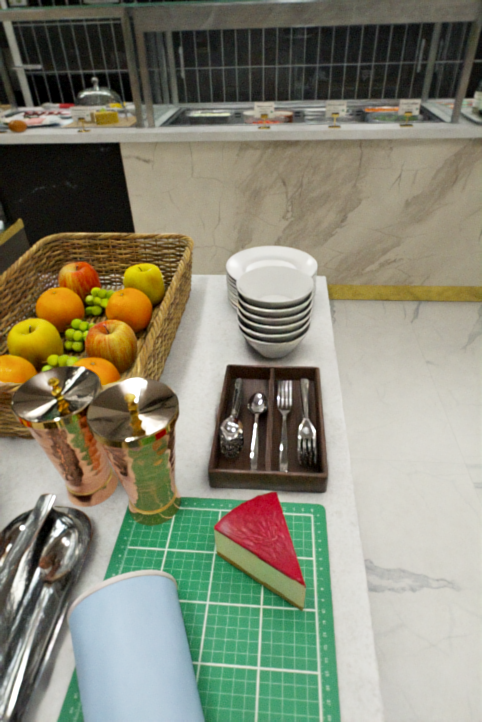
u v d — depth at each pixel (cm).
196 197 236.4
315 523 48.7
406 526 148.5
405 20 192.5
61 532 47.1
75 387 46.0
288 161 222.2
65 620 41.8
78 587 44.2
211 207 239.0
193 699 31.7
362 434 181.2
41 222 251.8
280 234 244.8
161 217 244.5
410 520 150.2
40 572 43.9
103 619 33.5
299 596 40.2
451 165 217.3
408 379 207.2
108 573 45.0
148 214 244.0
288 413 60.6
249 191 232.4
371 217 235.3
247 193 233.1
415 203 229.3
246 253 86.8
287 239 246.1
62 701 36.8
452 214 231.0
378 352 224.1
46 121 245.4
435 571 136.4
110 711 29.7
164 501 48.0
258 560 41.3
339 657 38.8
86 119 220.4
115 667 31.3
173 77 264.6
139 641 32.4
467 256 243.7
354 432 182.1
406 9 190.3
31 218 250.8
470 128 205.4
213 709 35.9
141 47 205.9
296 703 36.1
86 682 31.8
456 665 116.8
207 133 215.6
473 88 347.3
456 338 231.6
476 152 213.0
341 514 49.8
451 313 250.6
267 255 86.8
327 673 37.7
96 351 65.9
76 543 46.8
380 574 136.1
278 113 263.2
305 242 246.3
